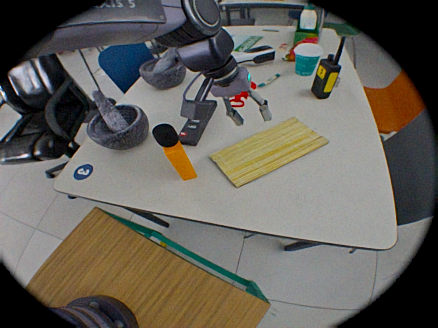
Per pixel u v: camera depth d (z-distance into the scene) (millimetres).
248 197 385
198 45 196
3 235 1220
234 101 557
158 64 595
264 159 420
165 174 446
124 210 1213
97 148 530
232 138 480
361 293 770
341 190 364
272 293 847
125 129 433
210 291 433
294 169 406
